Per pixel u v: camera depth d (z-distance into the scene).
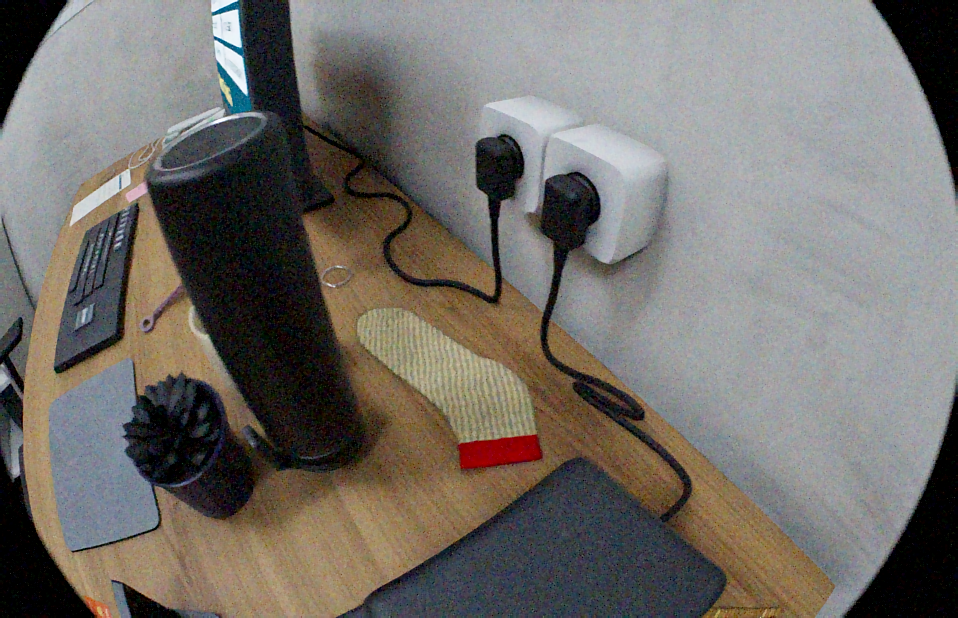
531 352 0.423
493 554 0.171
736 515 0.278
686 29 0.221
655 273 0.342
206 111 0.996
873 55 0.105
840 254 0.190
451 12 0.411
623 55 0.276
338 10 0.641
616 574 0.159
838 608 0.172
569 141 0.300
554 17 0.309
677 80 0.249
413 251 0.540
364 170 0.706
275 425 0.254
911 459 0.134
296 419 0.251
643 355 0.388
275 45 0.322
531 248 0.475
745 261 0.262
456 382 0.393
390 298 0.480
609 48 0.283
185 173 0.146
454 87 0.469
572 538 0.175
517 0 0.330
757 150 0.221
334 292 0.489
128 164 0.894
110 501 0.263
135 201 0.710
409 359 0.412
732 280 0.277
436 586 0.159
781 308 0.246
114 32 0.727
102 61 0.759
